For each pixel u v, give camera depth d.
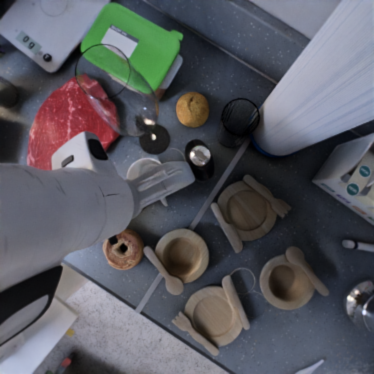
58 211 0.131
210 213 0.404
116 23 0.337
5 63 0.414
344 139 0.402
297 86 0.211
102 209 0.171
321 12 0.272
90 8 0.395
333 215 0.400
